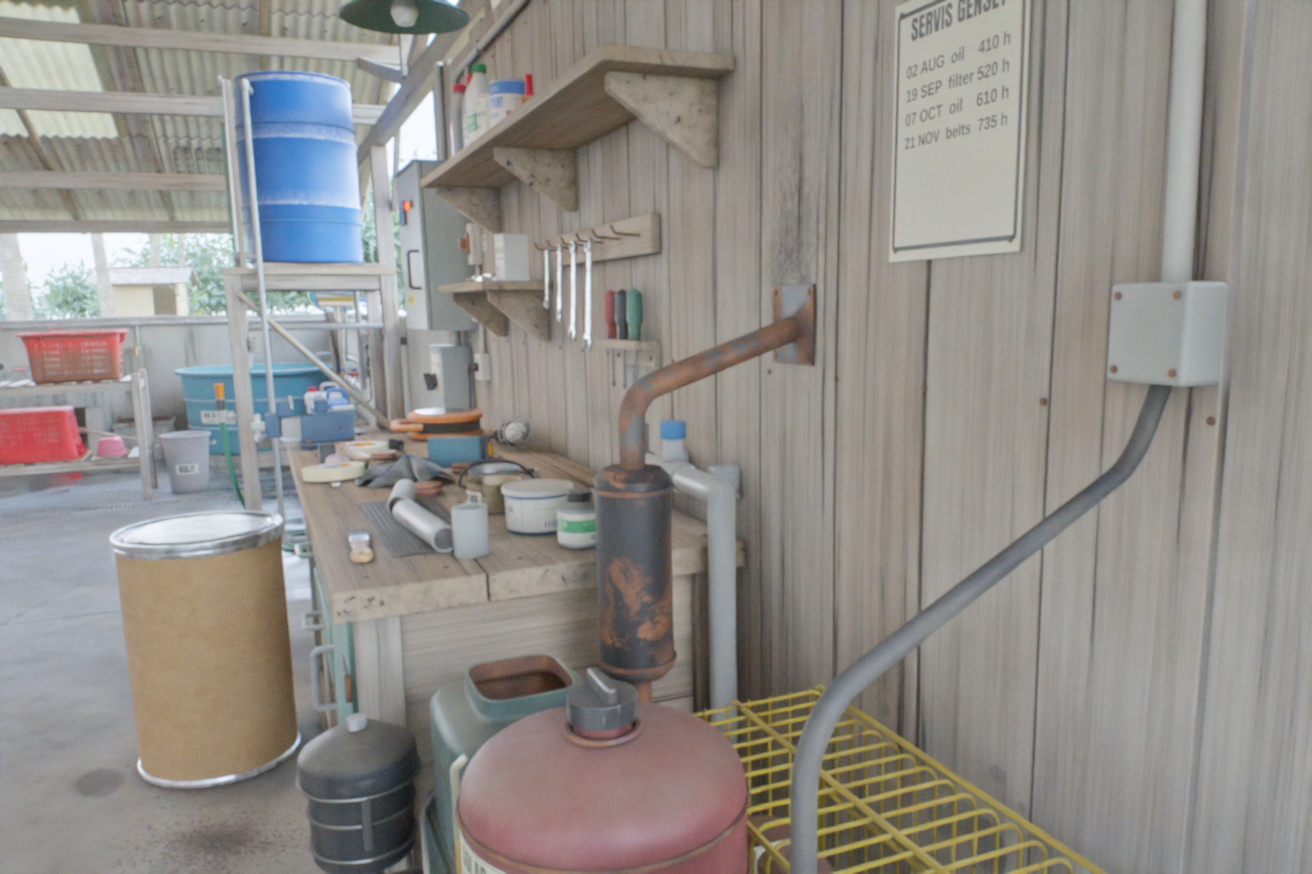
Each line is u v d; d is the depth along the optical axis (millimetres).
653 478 1254
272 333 8740
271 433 2599
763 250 1421
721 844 774
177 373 7726
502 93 2199
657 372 1274
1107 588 890
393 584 1332
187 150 7277
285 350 8802
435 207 3145
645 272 1851
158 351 8403
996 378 1000
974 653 1068
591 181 2091
